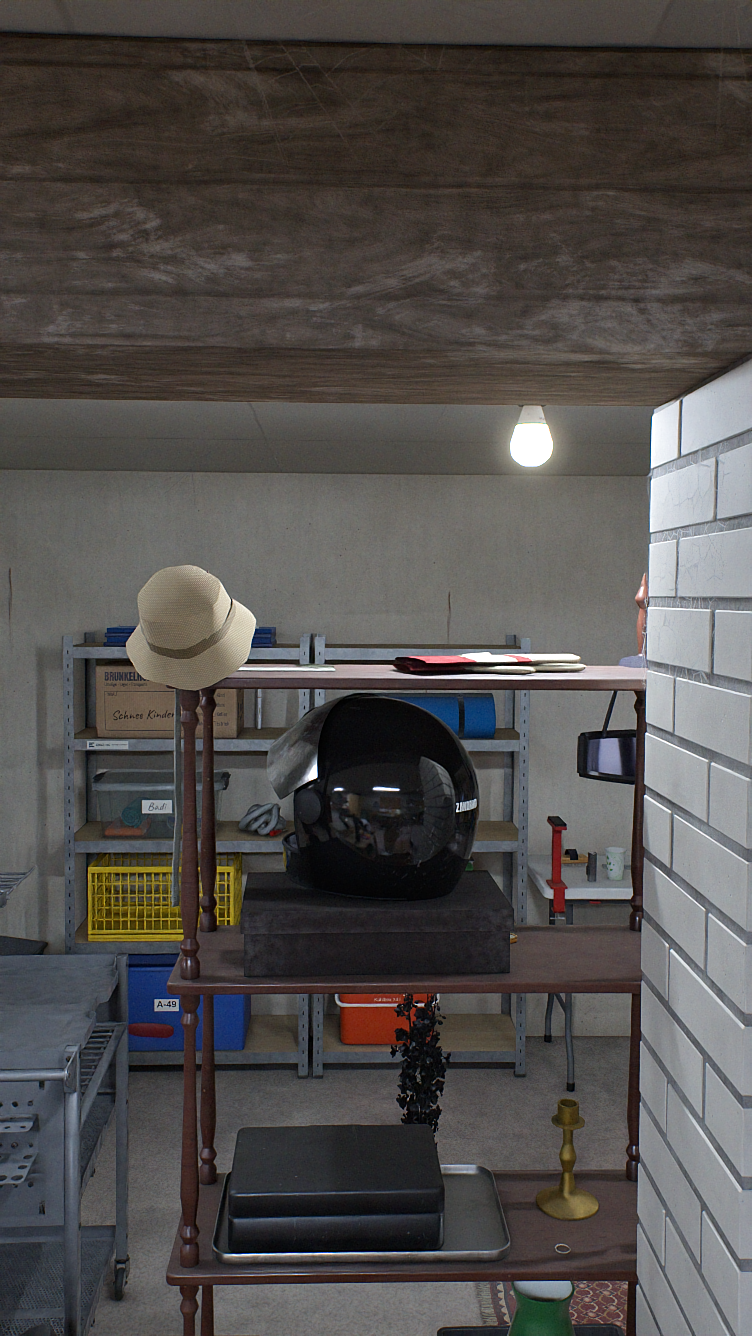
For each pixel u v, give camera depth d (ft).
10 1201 7.996
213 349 3.502
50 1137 7.982
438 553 15.602
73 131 3.379
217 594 4.830
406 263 3.432
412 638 15.664
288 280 3.424
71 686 14.205
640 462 13.993
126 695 14.352
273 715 15.670
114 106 3.378
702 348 3.493
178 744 5.298
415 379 3.962
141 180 3.393
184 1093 5.085
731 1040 3.643
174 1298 10.118
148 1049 14.594
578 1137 13.102
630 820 15.916
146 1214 11.451
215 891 15.656
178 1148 12.784
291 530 15.521
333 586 15.586
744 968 3.536
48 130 3.377
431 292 3.439
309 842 5.297
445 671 5.200
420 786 5.104
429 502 15.555
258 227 3.412
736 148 3.441
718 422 3.785
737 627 3.599
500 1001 16.019
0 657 15.507
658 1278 4.484
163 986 14.545
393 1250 5.234
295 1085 14.403
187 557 15.500
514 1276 5.106
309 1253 5.130
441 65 3.400
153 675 4.917
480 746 14.418
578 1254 5.233
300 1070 14.599
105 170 3.388
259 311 3.427
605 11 3.233
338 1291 10.221
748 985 3.535
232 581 15.539
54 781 15.634
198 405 9.944
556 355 3.556
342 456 13.536
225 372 3.863
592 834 15.912
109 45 3.367
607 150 3.430
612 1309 9.976
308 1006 15.883
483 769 15.807
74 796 15.655
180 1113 13.629
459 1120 13.486
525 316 3.452
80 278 3.405
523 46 3.426
